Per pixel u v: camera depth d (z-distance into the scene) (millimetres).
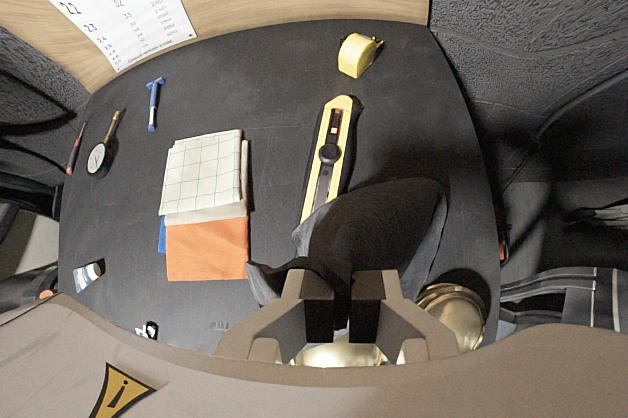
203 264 314
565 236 1064
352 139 344
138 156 371
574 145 746
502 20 334
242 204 320
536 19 334
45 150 622
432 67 364
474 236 299
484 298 278
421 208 205
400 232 154
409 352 59
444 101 347
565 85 469
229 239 317
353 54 330
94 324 52
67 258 346
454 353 56
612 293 284
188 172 340
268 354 62
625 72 436
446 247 300
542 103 536
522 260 1093
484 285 283
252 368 50
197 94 387
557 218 1100
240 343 66
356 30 394
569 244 1048
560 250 1049
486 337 264
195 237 322
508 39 368
